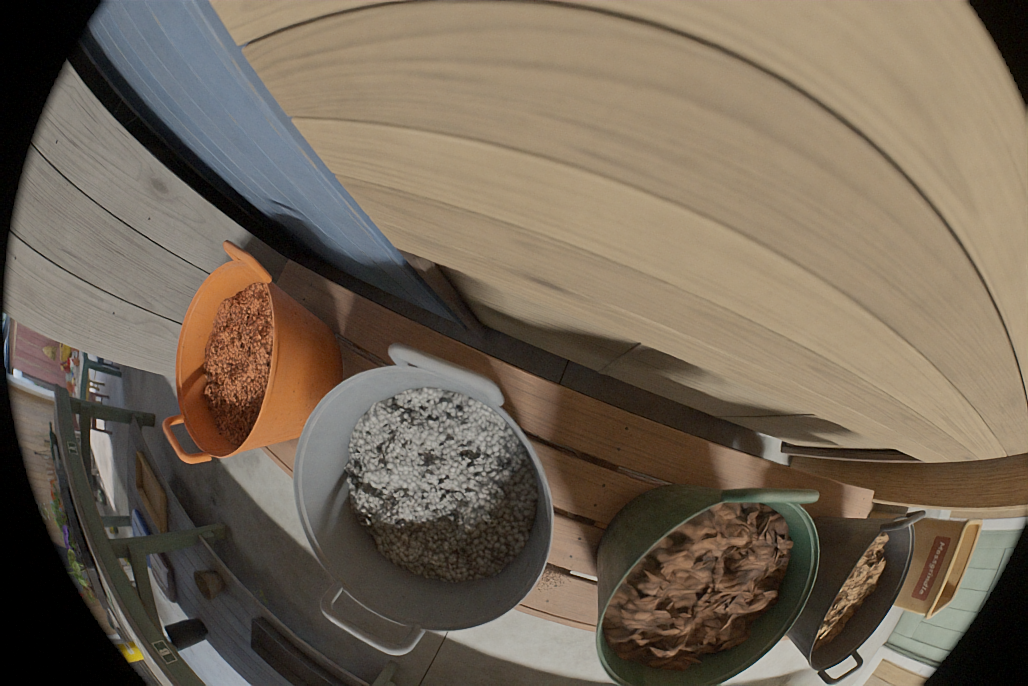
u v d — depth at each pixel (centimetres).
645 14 7.7
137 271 31.1
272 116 22.0
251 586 78.5
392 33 11.4
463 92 14.6
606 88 11.6
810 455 77.4
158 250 35.9
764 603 27.5
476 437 43.6
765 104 8.6
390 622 80.3
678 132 12.1
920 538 34.8
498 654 76.9
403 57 12.9
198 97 19.6
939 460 25.6
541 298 42.6
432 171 23.4
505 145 18.4
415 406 44.9
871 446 49.9
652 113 11.8
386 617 26.0
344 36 11.7
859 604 24.0
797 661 57.1
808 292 16.8
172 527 64.8
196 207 43.2
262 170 38.3
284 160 31.7
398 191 29.2
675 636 28.0
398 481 41.2
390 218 36.8
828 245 12.5
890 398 21.1
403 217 34.9
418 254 46.7
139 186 25.8
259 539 87.6
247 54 12.9
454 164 21.5
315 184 36.2
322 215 49.4
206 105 21.4
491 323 95.2
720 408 77.8
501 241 31.0
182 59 12.2
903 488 36.7
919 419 20.1
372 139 21.5
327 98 17.5
